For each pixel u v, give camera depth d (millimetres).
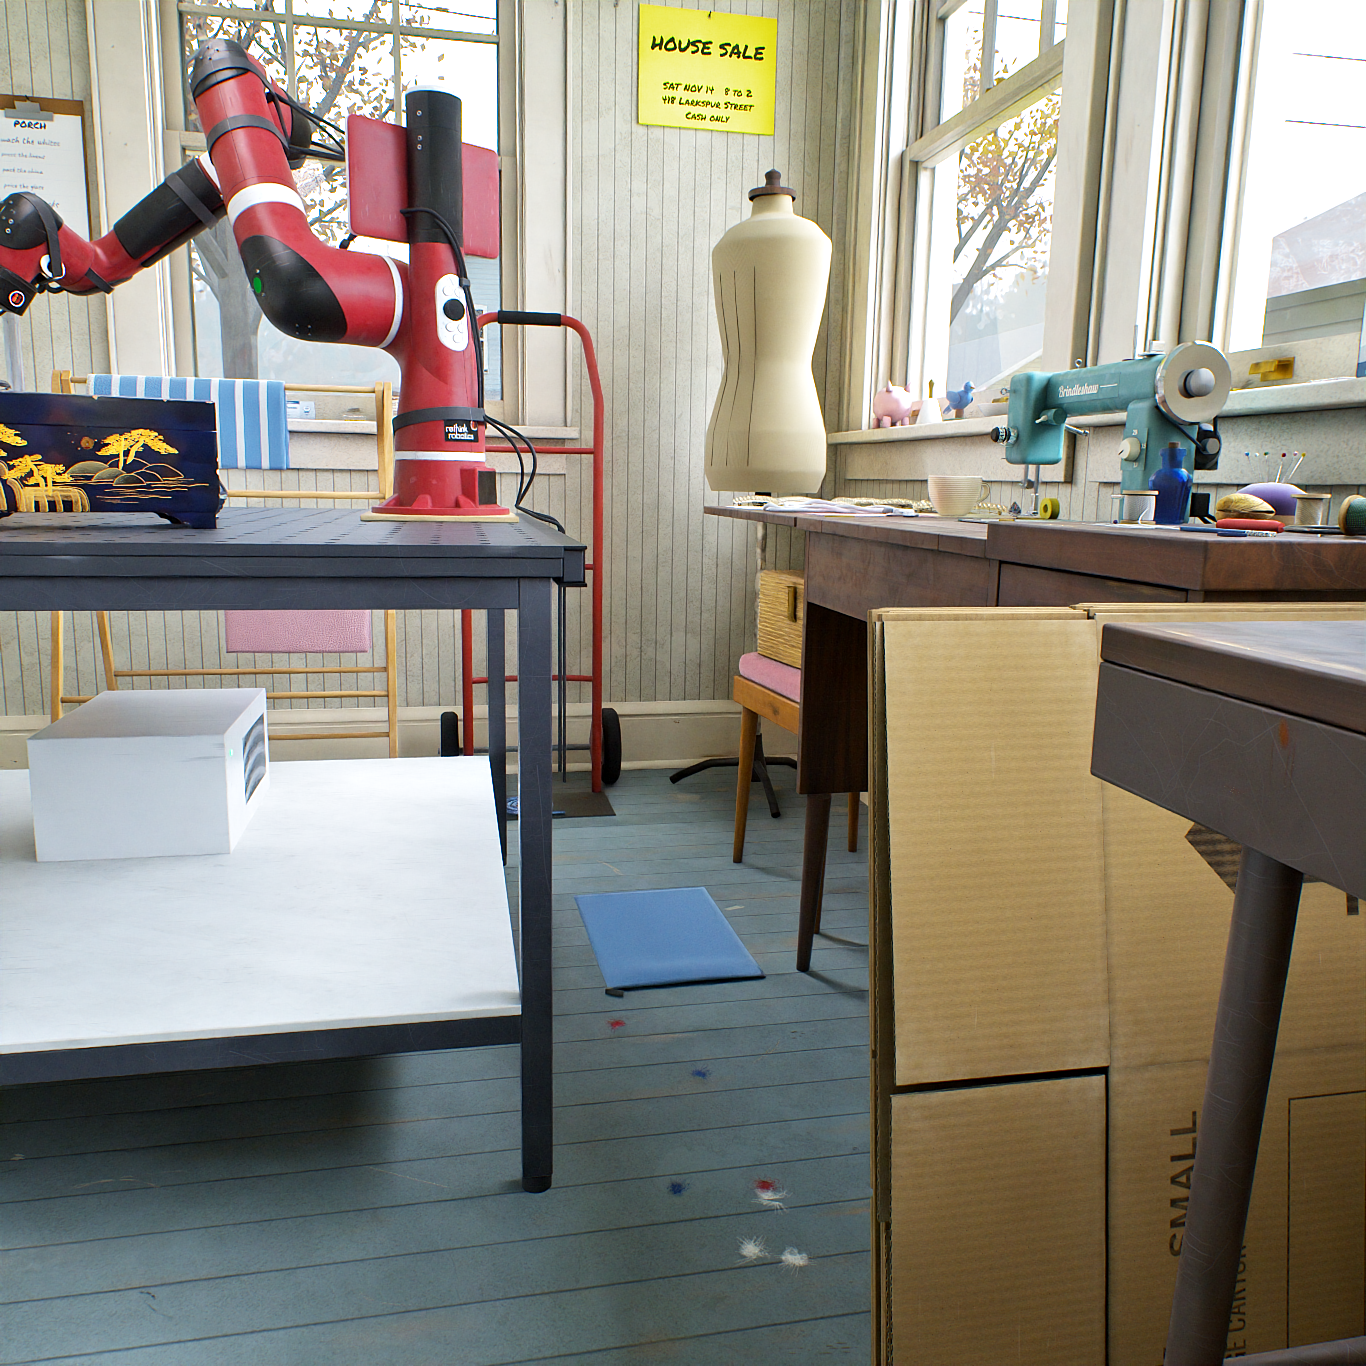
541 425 2917
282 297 1570
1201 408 1310
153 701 1876
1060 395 1533
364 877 1598
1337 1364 482
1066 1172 759
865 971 1857
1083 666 768
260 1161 1314
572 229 2866
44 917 1434
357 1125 1390
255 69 1681
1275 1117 792
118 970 1287
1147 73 1680
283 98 1727
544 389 2902
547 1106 1249
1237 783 390
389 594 1117
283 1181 1278
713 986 1791
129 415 1251
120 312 2667
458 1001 1227
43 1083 1471
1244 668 385
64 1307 1080
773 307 2568
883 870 749
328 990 1247
